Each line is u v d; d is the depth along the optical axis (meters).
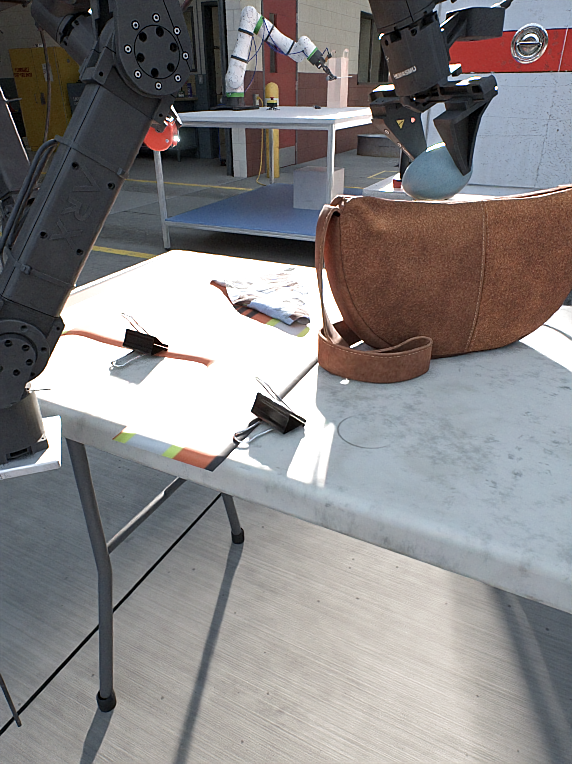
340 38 8.663
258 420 0.568
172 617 1.223
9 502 1.567
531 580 0.409
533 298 0.683
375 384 0.640
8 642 1.171
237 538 1.407
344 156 9.130
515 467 0.499
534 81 2.502
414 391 0.624
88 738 0.997
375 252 0.605
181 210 5.248
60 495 1.592
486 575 0.426
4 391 0.457
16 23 9.628
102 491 1.606
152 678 1.097
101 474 1.677
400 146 0.627
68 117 9.435
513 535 0.424
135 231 4.499
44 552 1.397
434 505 0.455
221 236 4.326
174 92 0.433
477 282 0.648
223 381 0.643
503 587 0.425
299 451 0.524
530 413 0.581
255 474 0.501
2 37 9.898
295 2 7.235
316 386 0.636
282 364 0.682
